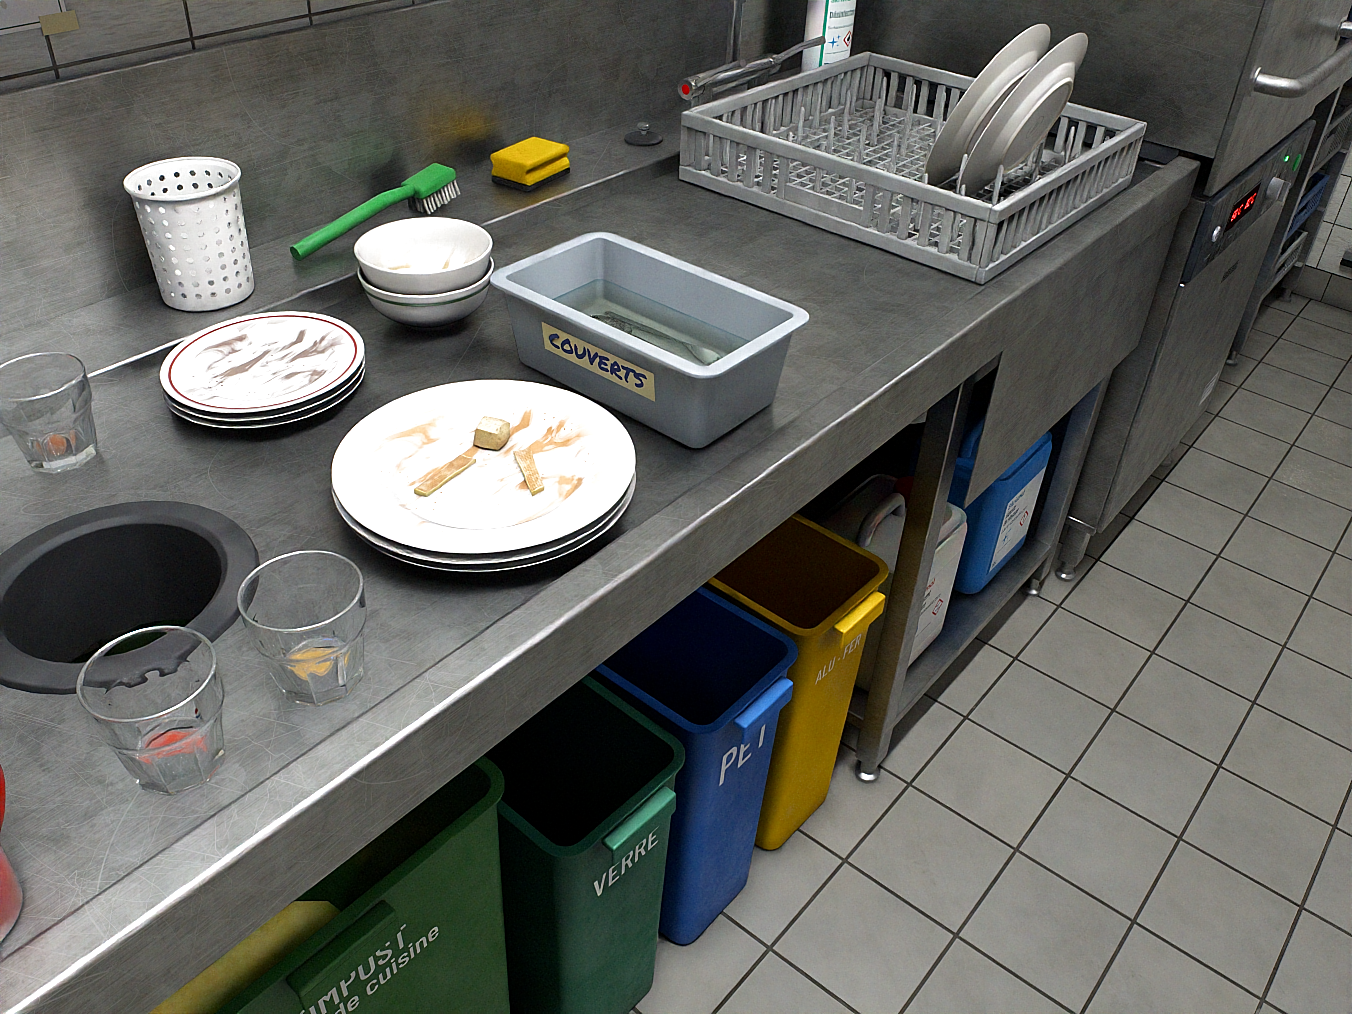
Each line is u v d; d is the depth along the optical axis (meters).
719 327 1.126
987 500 1.876
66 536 0.894
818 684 1.504
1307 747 1.931
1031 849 1.738
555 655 0.817
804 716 1.520
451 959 1.084
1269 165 1.940
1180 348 2.001
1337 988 1.558
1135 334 1.843
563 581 0.842
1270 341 3.192
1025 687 2.025
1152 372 1.924
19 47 1.020
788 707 1.497
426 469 0.953
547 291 1.154
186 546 0.927
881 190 1.584
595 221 1.467
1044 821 1.783
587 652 0.852
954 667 2.060
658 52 1.706
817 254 1.412
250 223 1.282
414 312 1.152
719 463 1.026
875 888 1.671
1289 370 3.055
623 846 1.150
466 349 1.177
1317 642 2.154
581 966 1.287
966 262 1.362
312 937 0.881
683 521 0.908
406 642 0.821
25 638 0.869
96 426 1.032
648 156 1.596
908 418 1.173
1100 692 2.022
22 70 1.031
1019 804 1.809
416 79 1.378
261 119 1.236
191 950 0.637
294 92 1.254
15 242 1.082
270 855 0.658
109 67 1.094
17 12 1.004
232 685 0.778
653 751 1.271
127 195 1.152
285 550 0.899
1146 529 2.430
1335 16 1.930
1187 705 2.004
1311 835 1.777
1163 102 1.711
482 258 1.160
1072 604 2.217
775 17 1.900
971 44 1.871
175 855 0.633
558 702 1.374
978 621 1.958
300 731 0.748
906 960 1.576
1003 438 1.491
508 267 1.114
